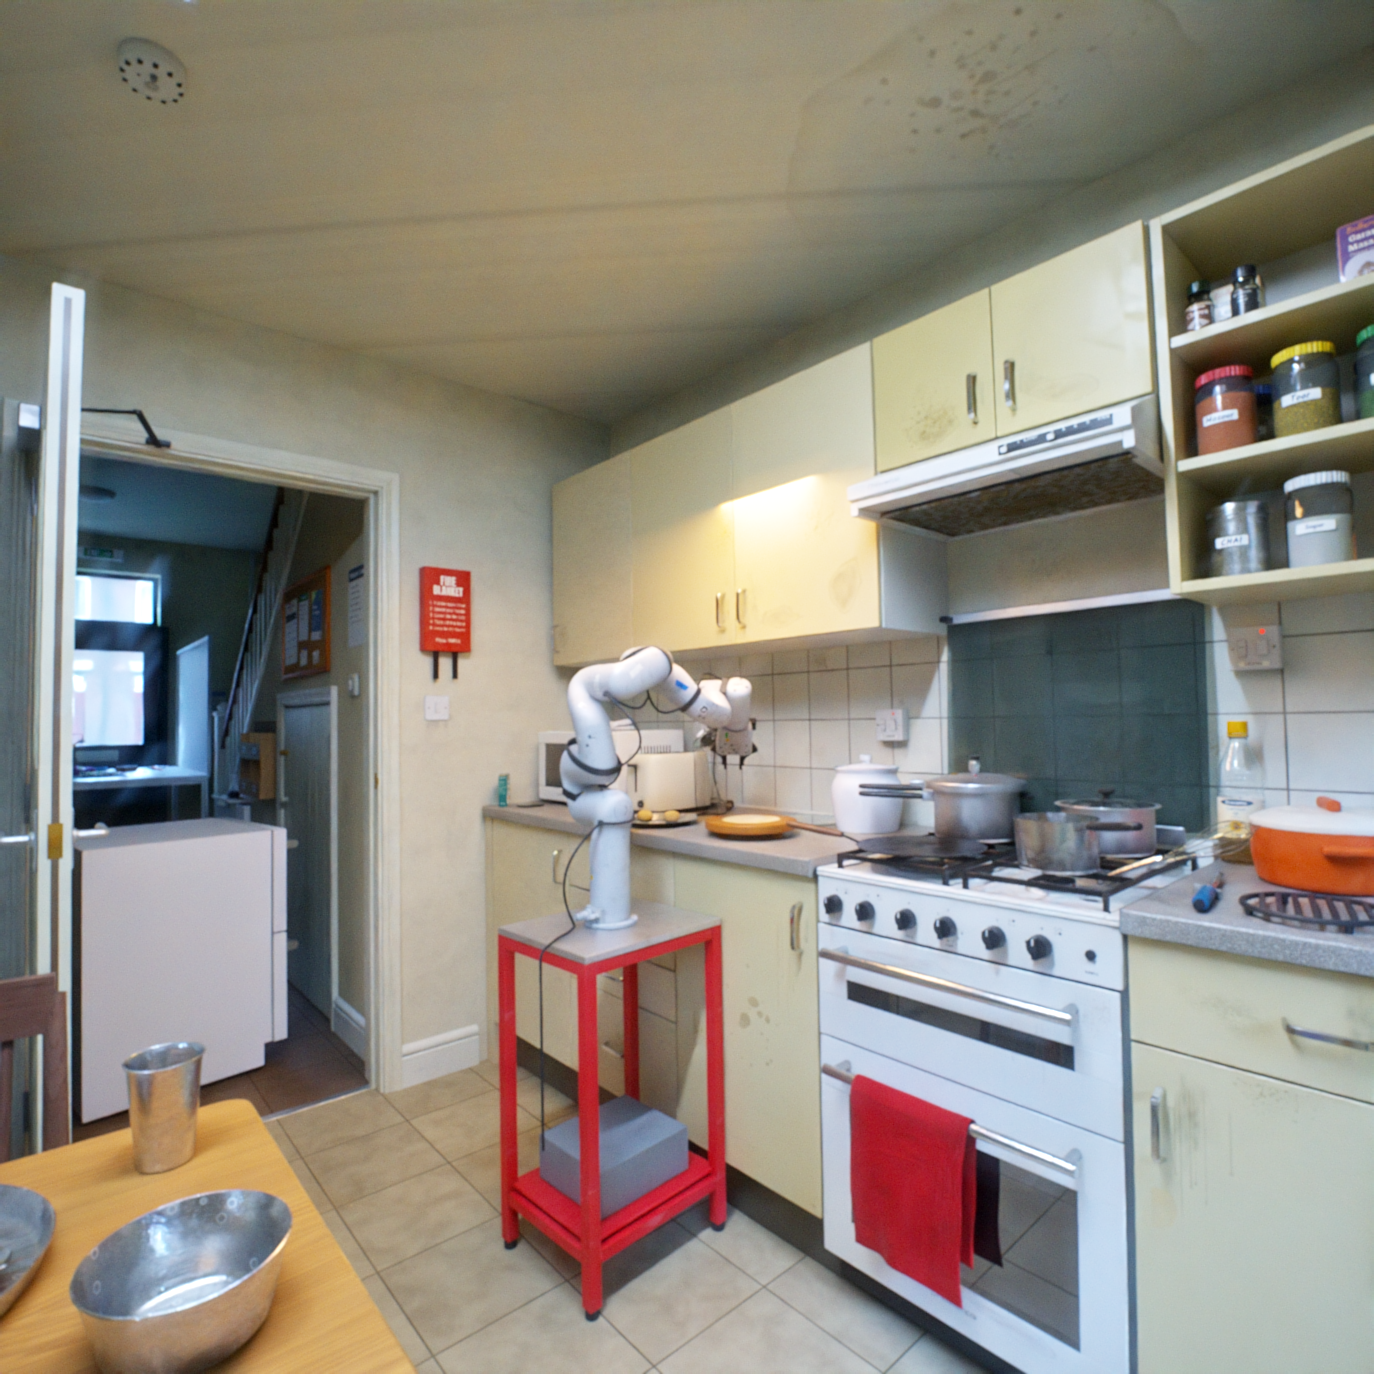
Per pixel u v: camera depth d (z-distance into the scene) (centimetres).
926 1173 132.1
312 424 242.3
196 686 573.5
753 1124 173.5
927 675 206.8
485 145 161.8
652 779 235.8
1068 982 121.3
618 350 255.0
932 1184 131.1
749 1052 174.9
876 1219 140.0
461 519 274.8
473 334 242.3
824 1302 154.7
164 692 660.4
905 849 158.7
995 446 147.0
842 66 143.2
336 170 168.0
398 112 152.2
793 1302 154.9
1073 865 130.9
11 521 191.3
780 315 234.3
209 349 223.8
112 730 637.4
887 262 207.2
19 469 192.8
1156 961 112.4
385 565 254.5
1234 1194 104.2
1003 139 162.2
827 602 192.4
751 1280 161.4
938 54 140.6
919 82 147.1
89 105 147.3
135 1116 76.8
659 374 273.5
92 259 197.1
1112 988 117.0
